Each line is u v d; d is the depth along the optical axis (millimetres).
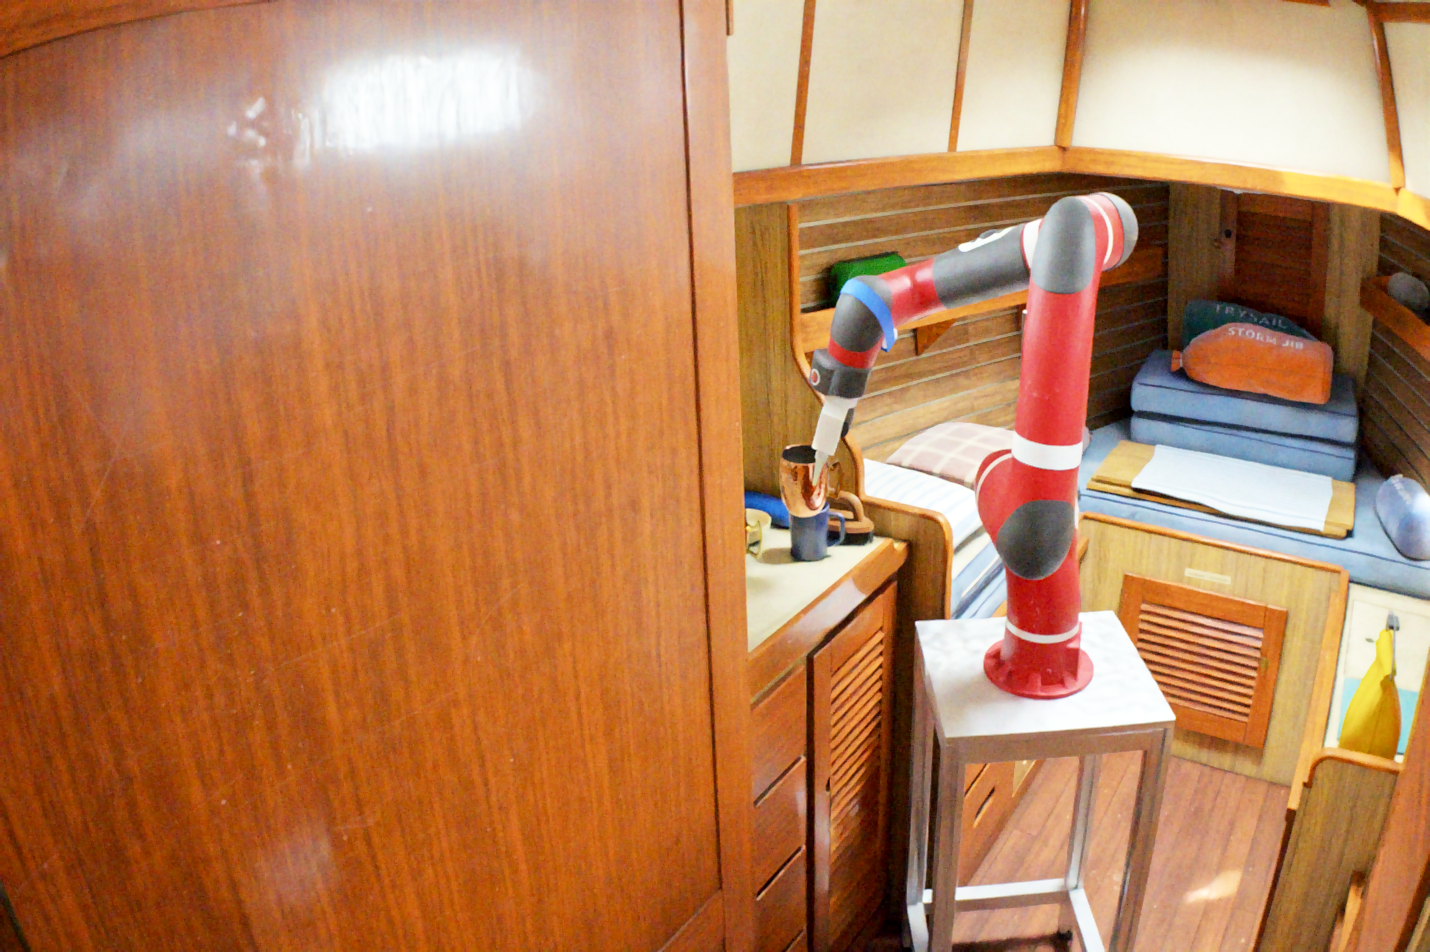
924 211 2794
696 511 965
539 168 742
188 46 501
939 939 1813
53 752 484
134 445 515
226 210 543
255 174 554
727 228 936
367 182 621
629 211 830
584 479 832
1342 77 1984
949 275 1721
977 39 2189
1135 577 2743
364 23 597
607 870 928
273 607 607
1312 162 2091
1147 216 3363
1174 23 2206
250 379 574
